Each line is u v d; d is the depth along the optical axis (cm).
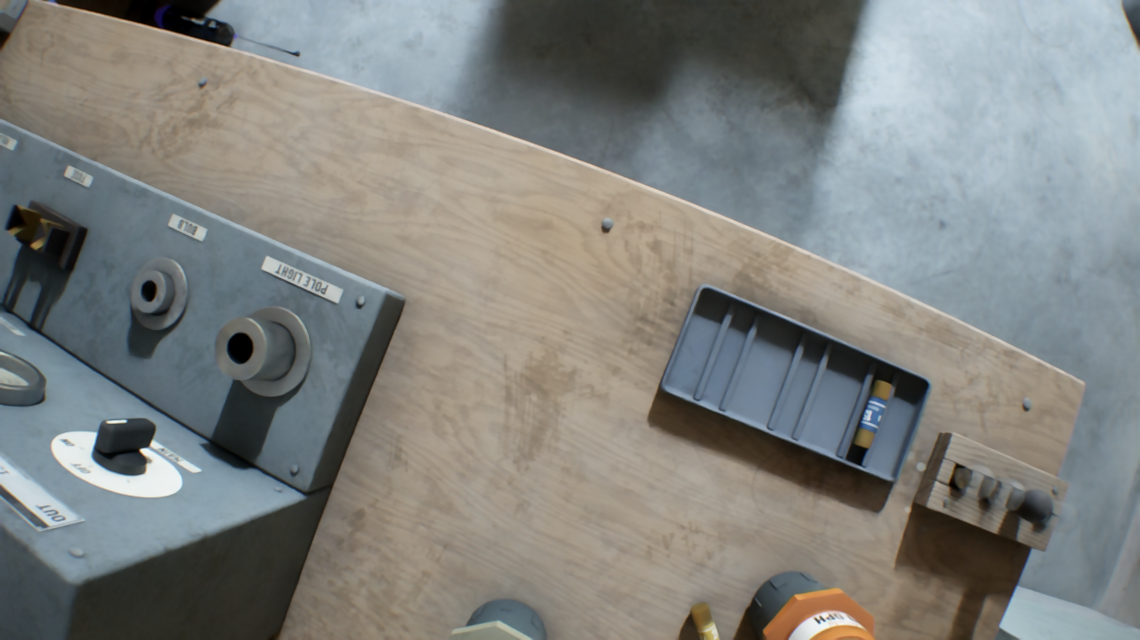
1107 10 134.2
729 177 137.5
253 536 35.1
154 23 155.2
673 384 45.0
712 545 43.9
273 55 150.0
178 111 51.1
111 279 44.5
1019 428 42.7
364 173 48.8
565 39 143.9
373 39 147.9
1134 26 131.7
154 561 25.1
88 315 44.4
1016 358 43.3
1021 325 128.4
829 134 136.8
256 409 42.4
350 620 45.2
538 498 45.2
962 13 137.4
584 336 46.2
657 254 46.4
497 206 47.7
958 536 42.3
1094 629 80.5
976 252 131.1
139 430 31.8
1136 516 119.7
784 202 135.9
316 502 44.0
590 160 140.2
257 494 37.7
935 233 132.4
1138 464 121.4
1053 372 42.9
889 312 44.6
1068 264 128.7
